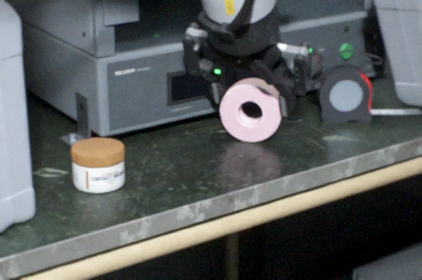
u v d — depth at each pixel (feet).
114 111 3.221
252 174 3.037
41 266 2.562
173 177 3.012
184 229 2.876
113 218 2.719
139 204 2.813
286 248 6.768
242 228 3.012
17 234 2.619
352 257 6.714
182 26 3.553
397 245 6.895
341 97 3.488
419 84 3.571
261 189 2.968
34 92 3.679
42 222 2.693
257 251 6.262
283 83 3.105
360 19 3.786
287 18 3.684
